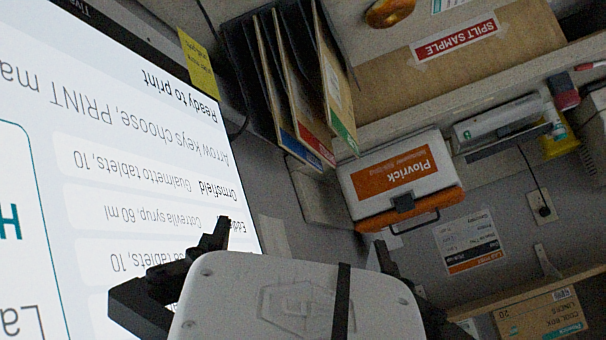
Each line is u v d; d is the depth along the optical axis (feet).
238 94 3.090
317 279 0.714
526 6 3.746
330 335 0.600
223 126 1.912
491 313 4.874
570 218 5.301
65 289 0.850
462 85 3.790
